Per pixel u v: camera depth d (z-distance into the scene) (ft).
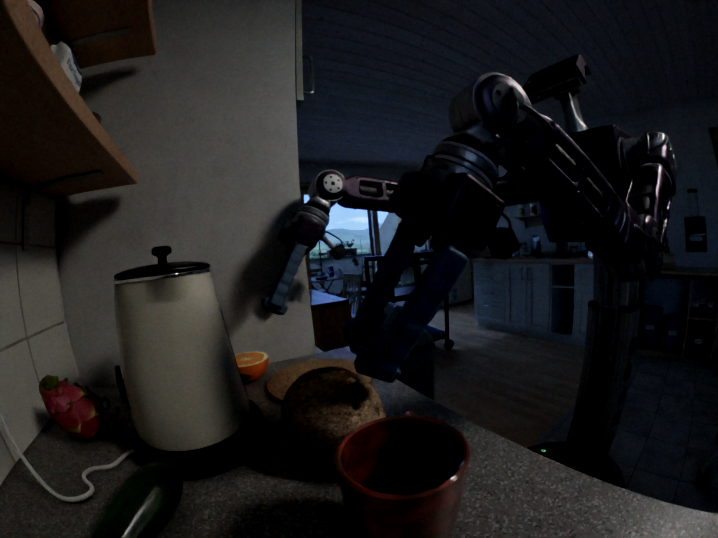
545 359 7.290
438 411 1.113
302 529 0.549
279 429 1.066
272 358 1.950
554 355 7.397
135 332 0.718
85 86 1.164
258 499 0.656
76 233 1.289
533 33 3.632
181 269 0.857
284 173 1.950
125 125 1.393
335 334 7.185
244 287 1.856
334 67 5.351
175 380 0.746
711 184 3.414
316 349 2.217
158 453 0.707
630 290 1.868
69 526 0.280
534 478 0.601
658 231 0.822
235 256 1.823
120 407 1.100
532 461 0.677
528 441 4.078
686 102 3.365
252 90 1.796
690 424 2.209
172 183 1.602
